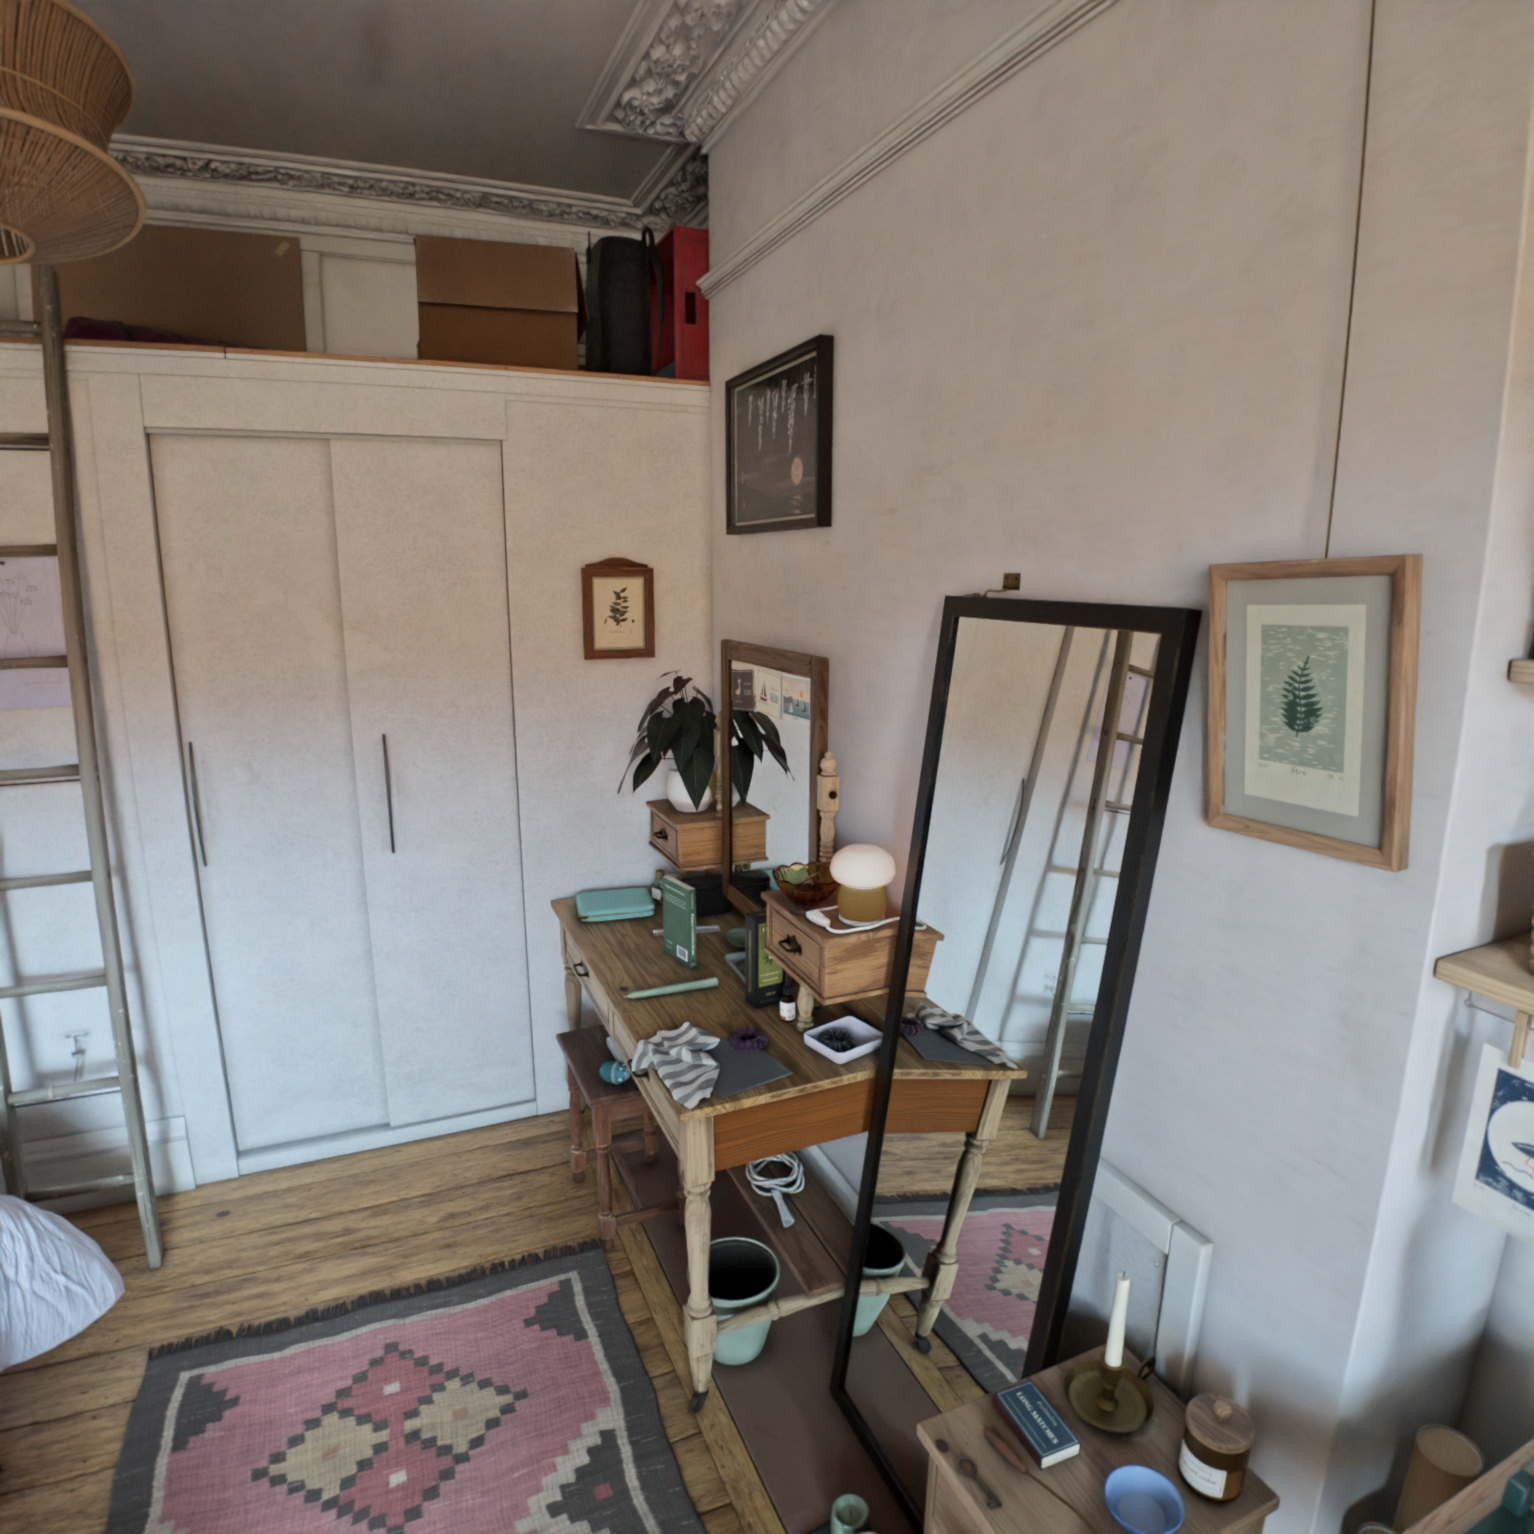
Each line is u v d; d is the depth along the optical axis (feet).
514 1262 7.547
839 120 6.331
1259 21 3.393
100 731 7.486
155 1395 6.125
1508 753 3.129
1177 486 3.997
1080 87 4.274
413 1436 5.915
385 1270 7.441
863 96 6.021
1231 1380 4.054
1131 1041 4.513
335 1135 9.001
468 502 8.355
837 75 6.301
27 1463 5.569
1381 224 3.072
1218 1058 4.030
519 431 8.378
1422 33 2.863
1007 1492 3.744
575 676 9.007
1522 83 2.621
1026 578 4.969
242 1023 8.485
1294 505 3.492
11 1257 5.554
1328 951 3.508
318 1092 8.881
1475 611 2.925
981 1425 4.067
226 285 10.126
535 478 8.512
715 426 8.924
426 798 8.695
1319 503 3.397
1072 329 4.488
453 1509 5.426
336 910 8.644
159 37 7.158
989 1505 3.676
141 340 8.154
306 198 10.272
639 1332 6.870
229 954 8.333
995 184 4.904
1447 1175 3.521
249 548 7.803
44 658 6.844
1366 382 3.185
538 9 7.009
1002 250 4.905
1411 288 3.006
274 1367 6.415
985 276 5.055
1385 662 3.124
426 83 8.103
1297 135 3.314
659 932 8.332
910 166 5.607
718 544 9.093
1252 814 3.723
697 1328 5.979
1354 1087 3.439
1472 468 2.892
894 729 6.343
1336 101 3.161
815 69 6.575
